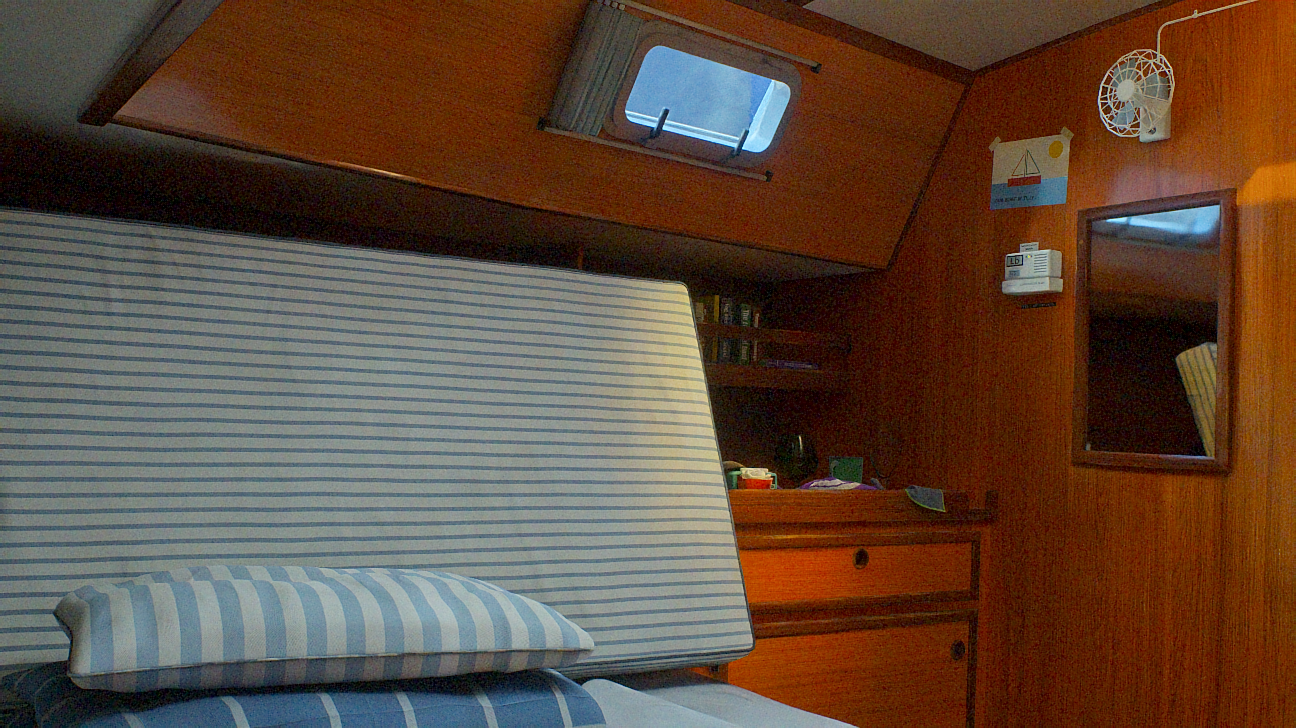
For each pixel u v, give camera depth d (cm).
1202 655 229.4
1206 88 235.4
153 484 165.4
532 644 134.5
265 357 180.4
